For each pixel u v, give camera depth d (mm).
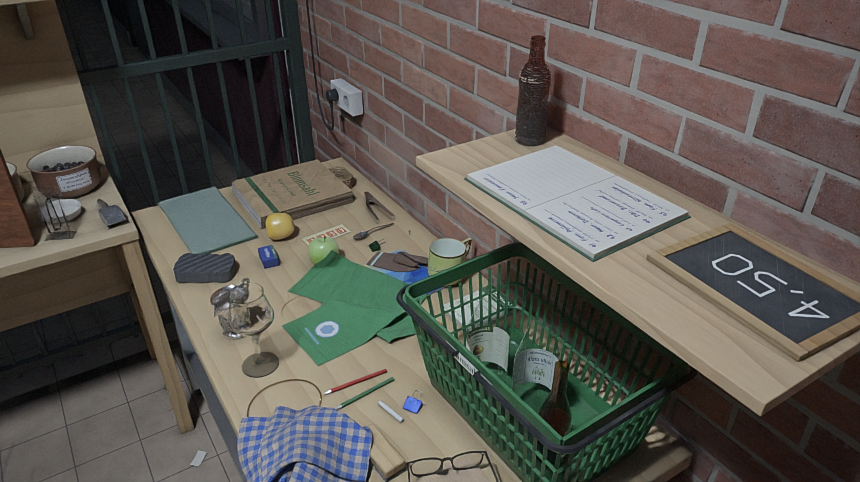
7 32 1831
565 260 927
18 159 1992
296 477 1100
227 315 1454
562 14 1197
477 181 1107
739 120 959
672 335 793
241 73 3186
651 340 1159
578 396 1335
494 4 1355
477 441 1248
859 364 913
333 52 2119
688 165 1062
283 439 1188
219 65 2226
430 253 1617
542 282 1365
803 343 765
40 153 1970
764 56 897
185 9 3254
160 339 1999
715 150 1006
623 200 1049
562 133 1293
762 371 741
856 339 786
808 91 860
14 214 1671
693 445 1245
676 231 989
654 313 828
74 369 2478
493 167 1148
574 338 1316
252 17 2789
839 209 872
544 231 991
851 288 869
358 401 1334
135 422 2261
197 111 2257
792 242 944
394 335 1480
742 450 1143
